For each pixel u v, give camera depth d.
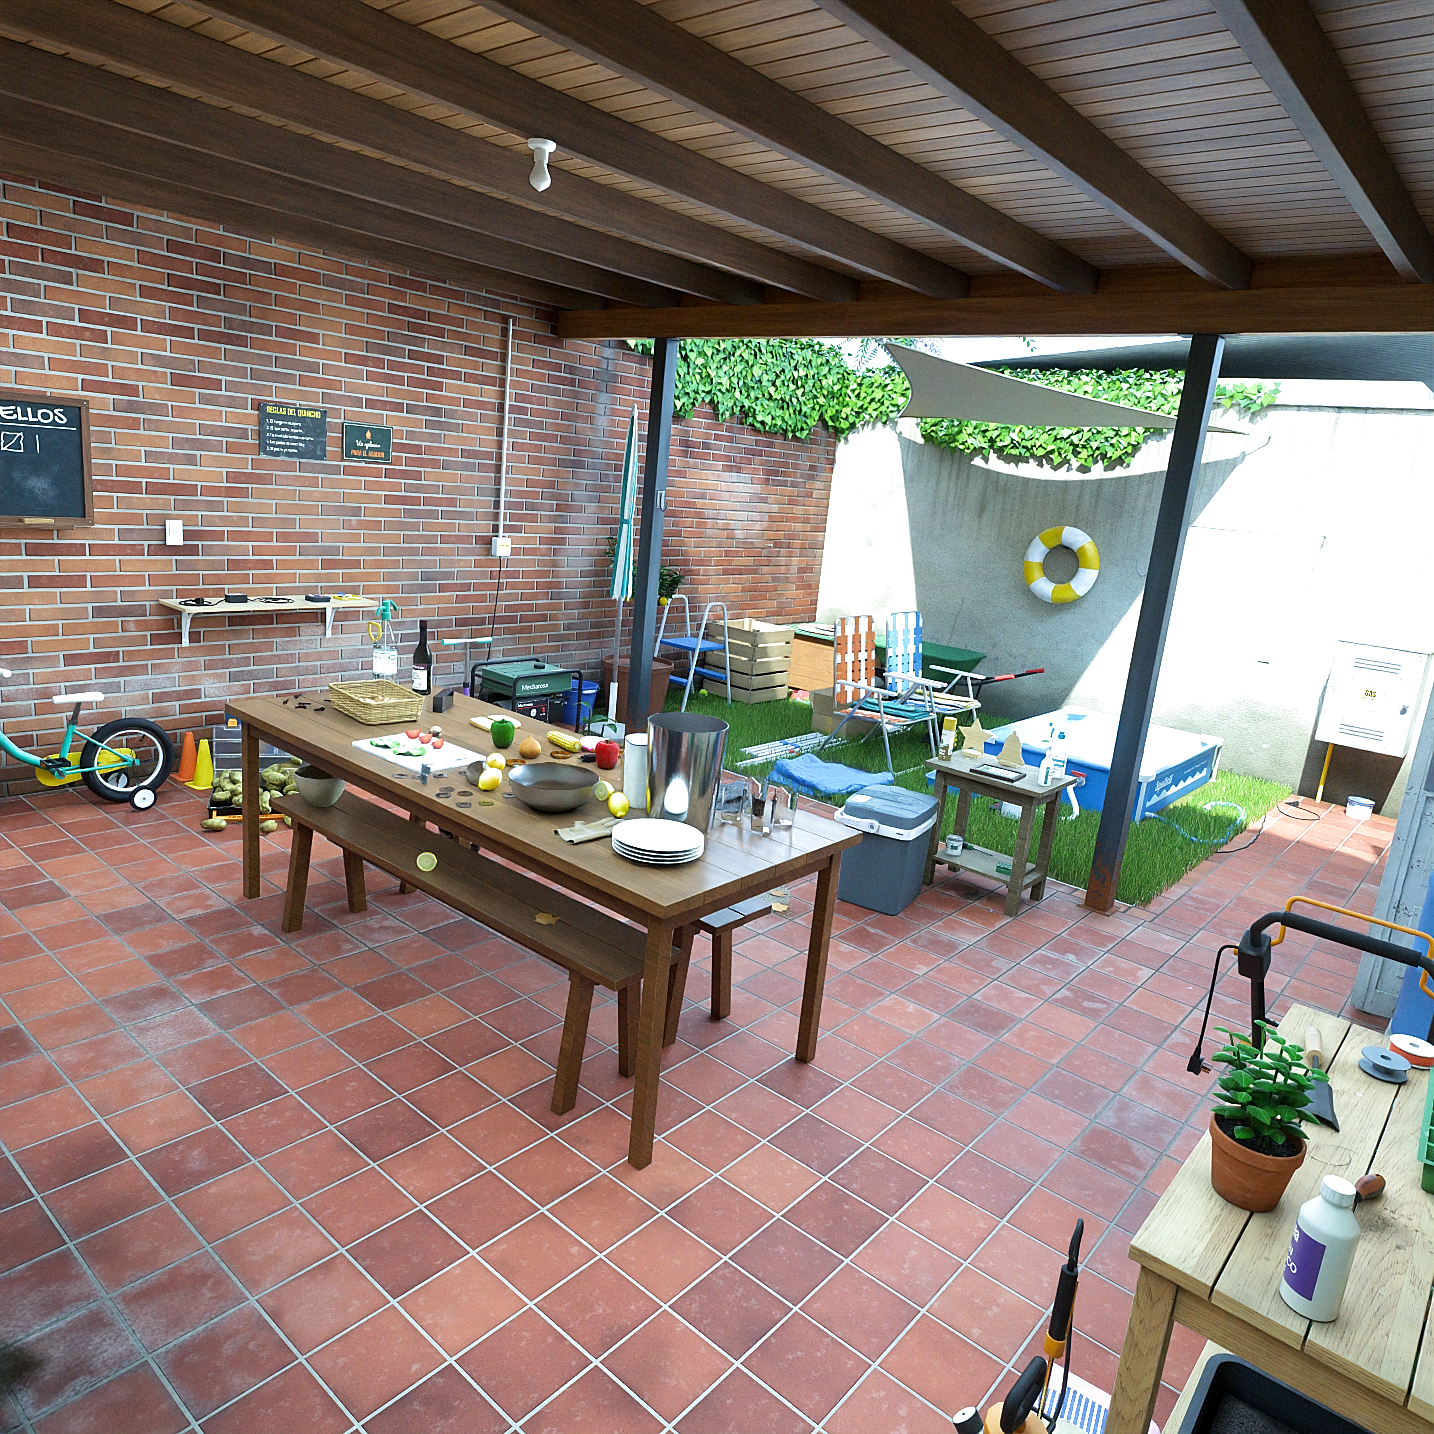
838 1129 2.847
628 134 3.144
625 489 6.256
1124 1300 2.331
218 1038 2.985
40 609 4.580
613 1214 2.442
